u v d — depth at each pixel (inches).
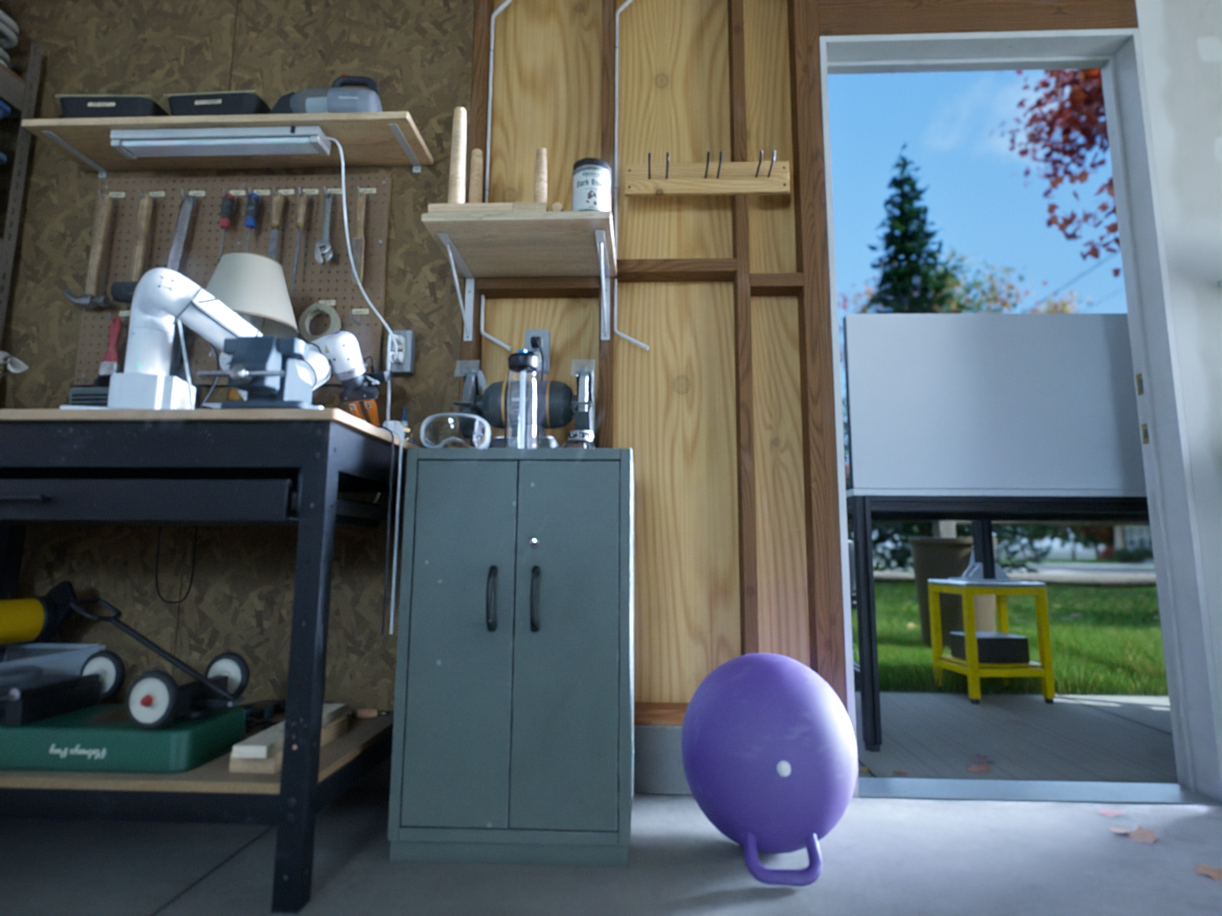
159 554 77.39
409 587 58.30
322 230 79.45
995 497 90.97
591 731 55.96
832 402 76.68
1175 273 77.16
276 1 87.23
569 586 57.74
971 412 92.09
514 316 83.28
